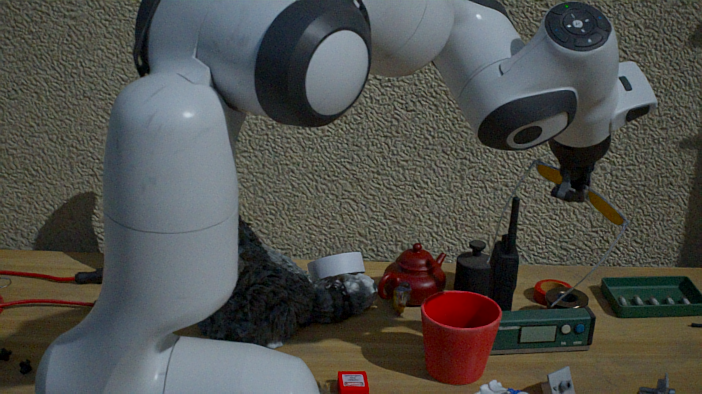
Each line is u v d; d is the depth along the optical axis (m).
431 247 1.981
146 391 1.008
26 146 1.875
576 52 1.212
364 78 0.944
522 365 1.656
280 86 0.899
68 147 1.880
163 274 0.947
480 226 1.971
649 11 1.846
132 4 1.799
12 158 1.881
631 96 1.343
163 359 1.025
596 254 2.003
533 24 1.845
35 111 1.854
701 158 1.947
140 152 0.911
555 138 1.361
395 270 1.804
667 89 1.898
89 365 1.005
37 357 1.595
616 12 1.844
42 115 1.857
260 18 0.913
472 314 1.644
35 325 1.676
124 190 0.926
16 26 1.800
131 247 0.943
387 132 1.900
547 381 1.578
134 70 1.838
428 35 1.064
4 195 1.905
